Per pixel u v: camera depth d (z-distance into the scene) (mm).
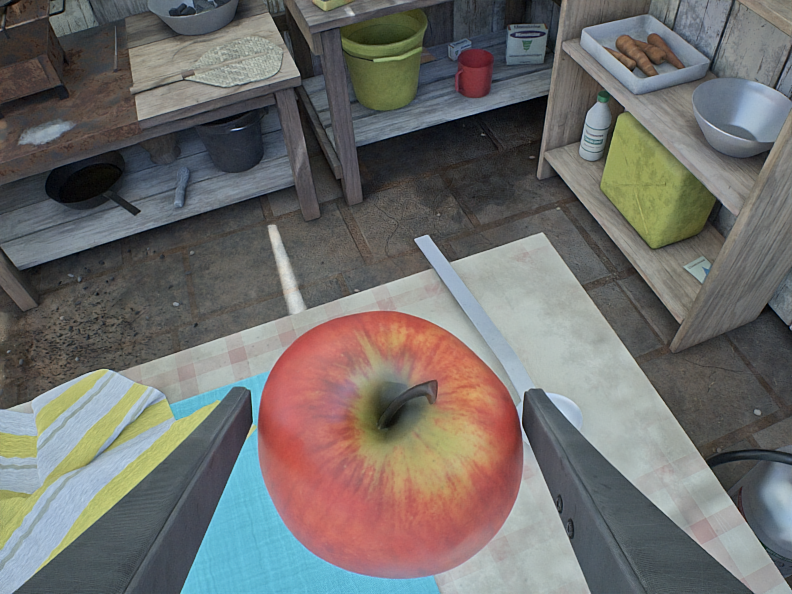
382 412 139
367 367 136
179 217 1741
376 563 130
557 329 517
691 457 440
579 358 498
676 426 456
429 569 133
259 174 1822
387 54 1676
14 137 1388
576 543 105
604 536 91
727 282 1298
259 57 1511
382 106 1844
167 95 1444
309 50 1941
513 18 2117
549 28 2098
